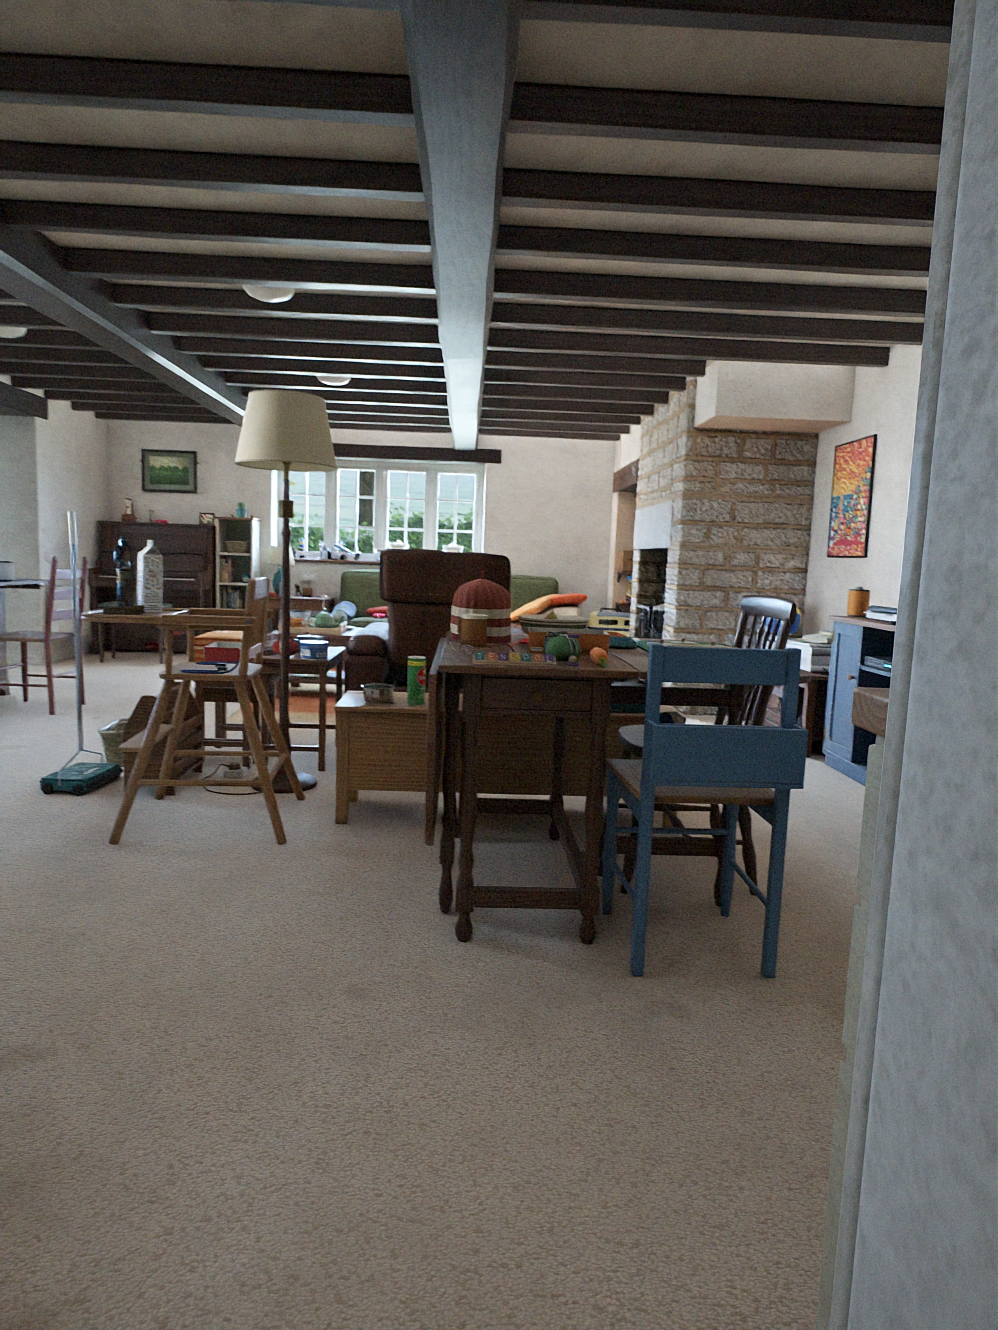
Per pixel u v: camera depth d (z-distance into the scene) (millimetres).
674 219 3004
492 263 2969
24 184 2915
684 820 3320
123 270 3533
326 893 2477
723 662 1966
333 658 3936
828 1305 788
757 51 2011
